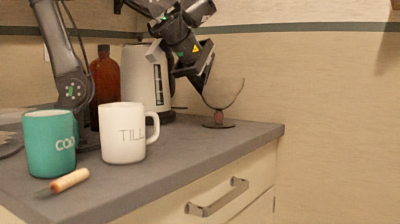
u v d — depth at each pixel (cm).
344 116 80.1
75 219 34.8
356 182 80.5
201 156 58.5
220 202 58.0
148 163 54.2
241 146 67.6
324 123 83.2
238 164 71.8
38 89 85.1
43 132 43.9
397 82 71.6
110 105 57.3
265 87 91.0
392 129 73.8
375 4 71.4
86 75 63.7
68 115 46.5
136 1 62.5
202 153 60.5
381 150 75.9
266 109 91.8
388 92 73.1
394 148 74.1
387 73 72.6
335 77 79.8
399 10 68.5
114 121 51.4
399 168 73.9
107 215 38.9
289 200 91.9
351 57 76.8
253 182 79.8
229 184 69.2
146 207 47.8
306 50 82.9
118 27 107.0
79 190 41.8
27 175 46.6
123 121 51.6
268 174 87.7
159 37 71.7
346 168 81.6
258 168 81.4
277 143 91.5
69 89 61.4
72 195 40.1
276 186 93.6
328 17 78.3
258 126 85.8
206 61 71.4
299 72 84.9
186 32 67.2
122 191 42.1
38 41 83.2
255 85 92.6
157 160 56.0
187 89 105.9
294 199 91.0
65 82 61.0
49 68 87.3
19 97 80.5
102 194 40.9
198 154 59.8
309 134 86.0
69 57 61.2
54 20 59.4
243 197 75.9
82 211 35.8
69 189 42.0
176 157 57.8
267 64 89.6
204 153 60.5
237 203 73.5
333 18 77.6
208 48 72.5
